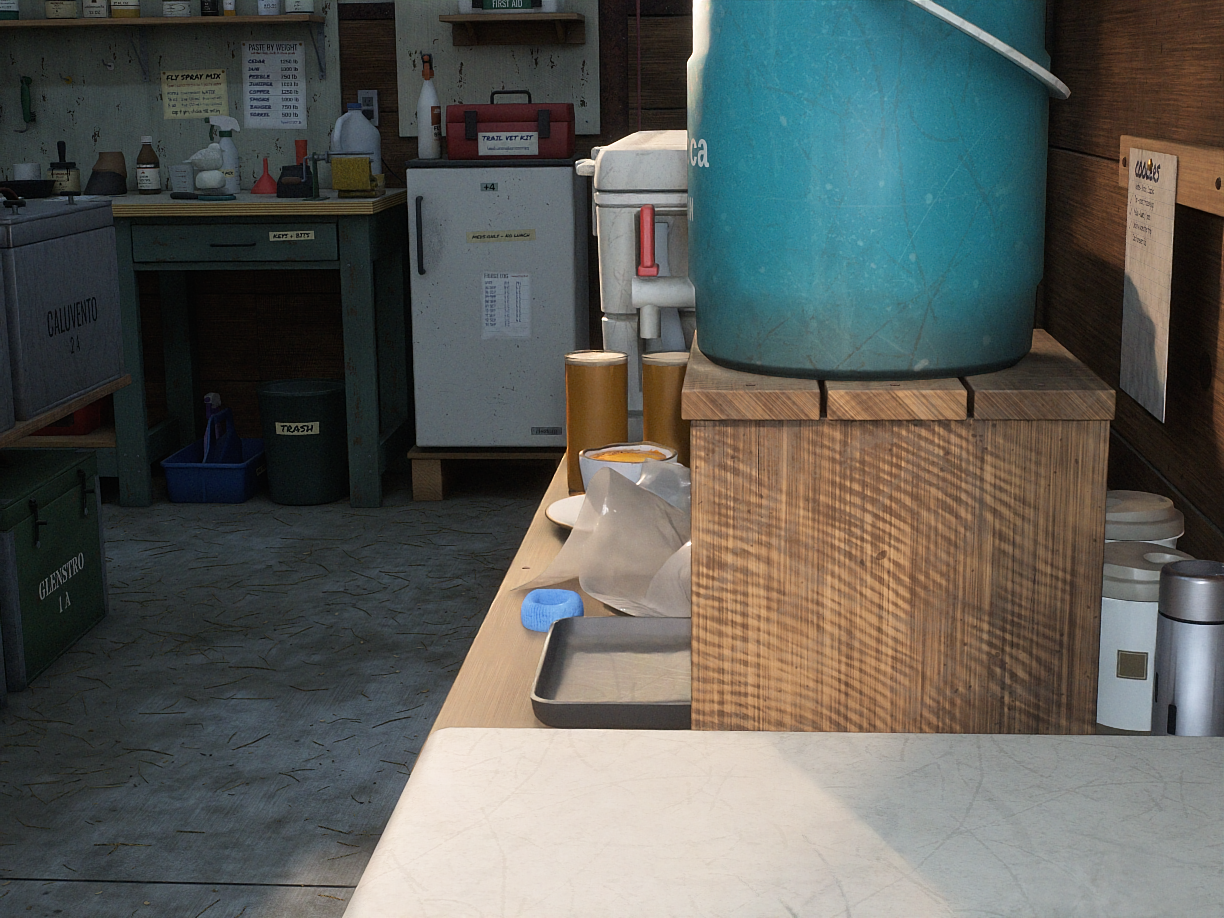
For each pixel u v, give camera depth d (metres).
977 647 1.161
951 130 1.114
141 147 5.763
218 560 4.802
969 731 1.173
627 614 1.493
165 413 5.846
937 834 0.930
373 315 5.262
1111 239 1.974
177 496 5.459
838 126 1.112
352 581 4.583
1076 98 2.191
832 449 1.141
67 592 4.048
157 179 5.598
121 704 3.695
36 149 5.788
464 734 1.082
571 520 1.764
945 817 0.952
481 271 5.261
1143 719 1.210
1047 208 2.396
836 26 1.104
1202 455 1.579
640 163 1.906
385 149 5.728
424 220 5.242
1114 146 1.966
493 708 1.274
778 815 0.957
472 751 1.055
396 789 3.233
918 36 1.102
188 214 5.193
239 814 3.131
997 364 1.177
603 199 1.923
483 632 1.450
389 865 0.903
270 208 5.172
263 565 4.746
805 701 1.177
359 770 3.325
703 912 0.847
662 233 1.926
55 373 3.789
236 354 5.900
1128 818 0.947
